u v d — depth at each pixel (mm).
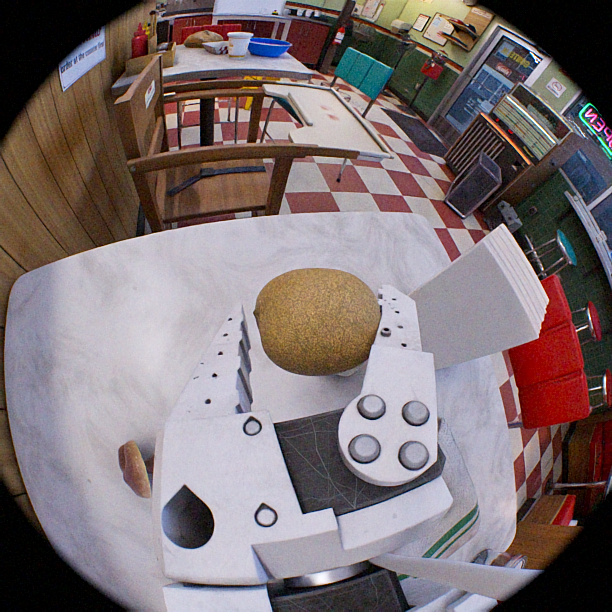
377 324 87
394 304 98
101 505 134
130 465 136
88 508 125
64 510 108
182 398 63
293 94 528
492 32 927
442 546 180
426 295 221
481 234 1829
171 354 217
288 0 1526
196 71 464
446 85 2057
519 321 146
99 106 378
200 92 470
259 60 579
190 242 264
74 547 87
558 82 707
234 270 266
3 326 151
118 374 193
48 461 125
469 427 273
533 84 1012
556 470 1196
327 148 425
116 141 583
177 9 1029
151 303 228
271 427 50
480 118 1522
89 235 467
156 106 441
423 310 232
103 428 169
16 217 172
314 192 1398
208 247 267
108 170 558
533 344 451
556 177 1359
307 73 594
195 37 531
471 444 264
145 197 403
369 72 835
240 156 387
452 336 213
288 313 79
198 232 271
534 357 447
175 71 446
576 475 999
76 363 180
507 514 232
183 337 226
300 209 1316
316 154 434
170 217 529
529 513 850
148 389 198
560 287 378
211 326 238
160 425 190
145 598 90
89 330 196
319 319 78
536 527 660
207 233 273
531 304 146
